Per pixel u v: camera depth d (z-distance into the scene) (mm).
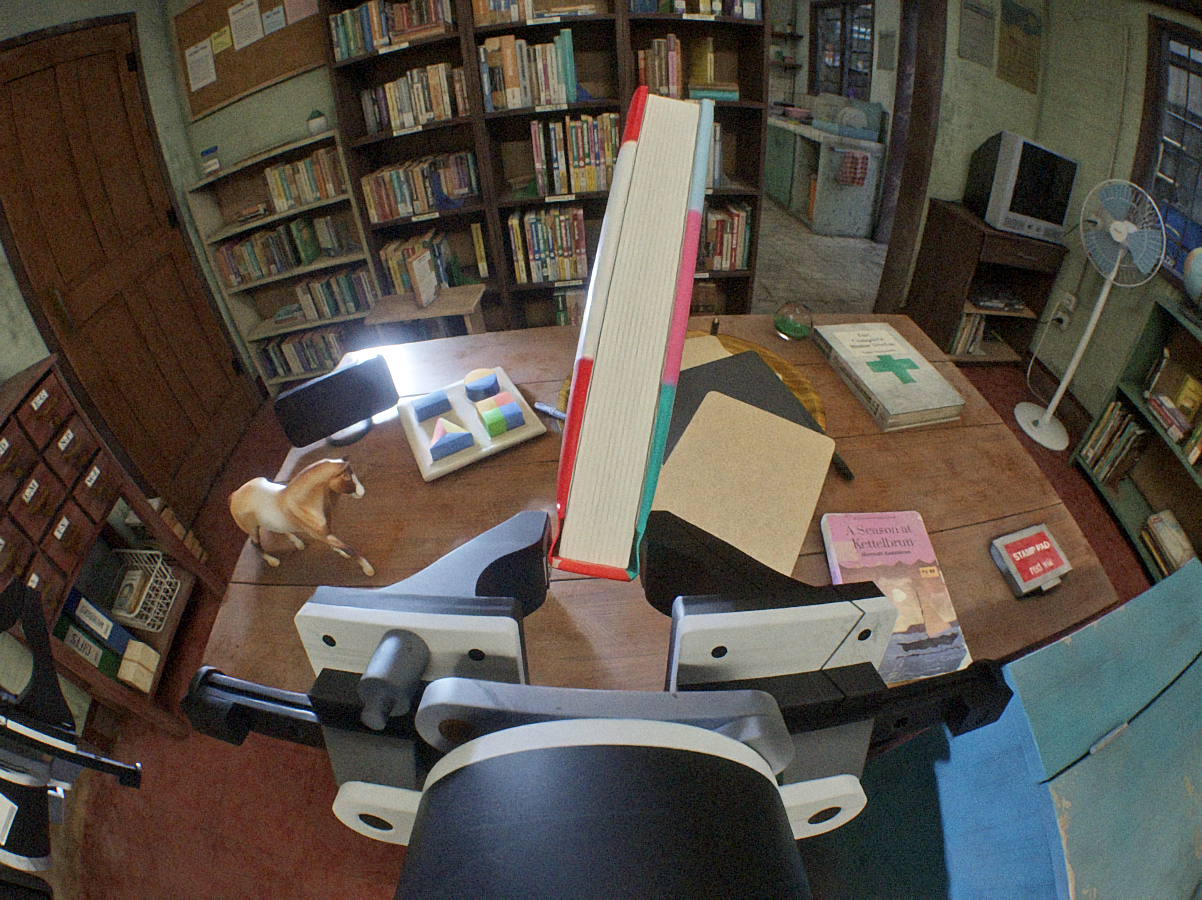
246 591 480
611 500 129
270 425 1950
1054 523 467
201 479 1599
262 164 1489
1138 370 1089
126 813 674
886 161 2807
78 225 848
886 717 74
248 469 1740
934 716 75
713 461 565
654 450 127
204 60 1085
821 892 485
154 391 1338
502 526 139
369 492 593
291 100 1337
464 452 624
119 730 868
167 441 1409
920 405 606
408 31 1069
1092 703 198
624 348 132
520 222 1654
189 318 1525
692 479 551
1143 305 1071
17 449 507
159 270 1310
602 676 411
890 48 2254
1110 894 85
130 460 1199
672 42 1166
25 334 703
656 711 61
